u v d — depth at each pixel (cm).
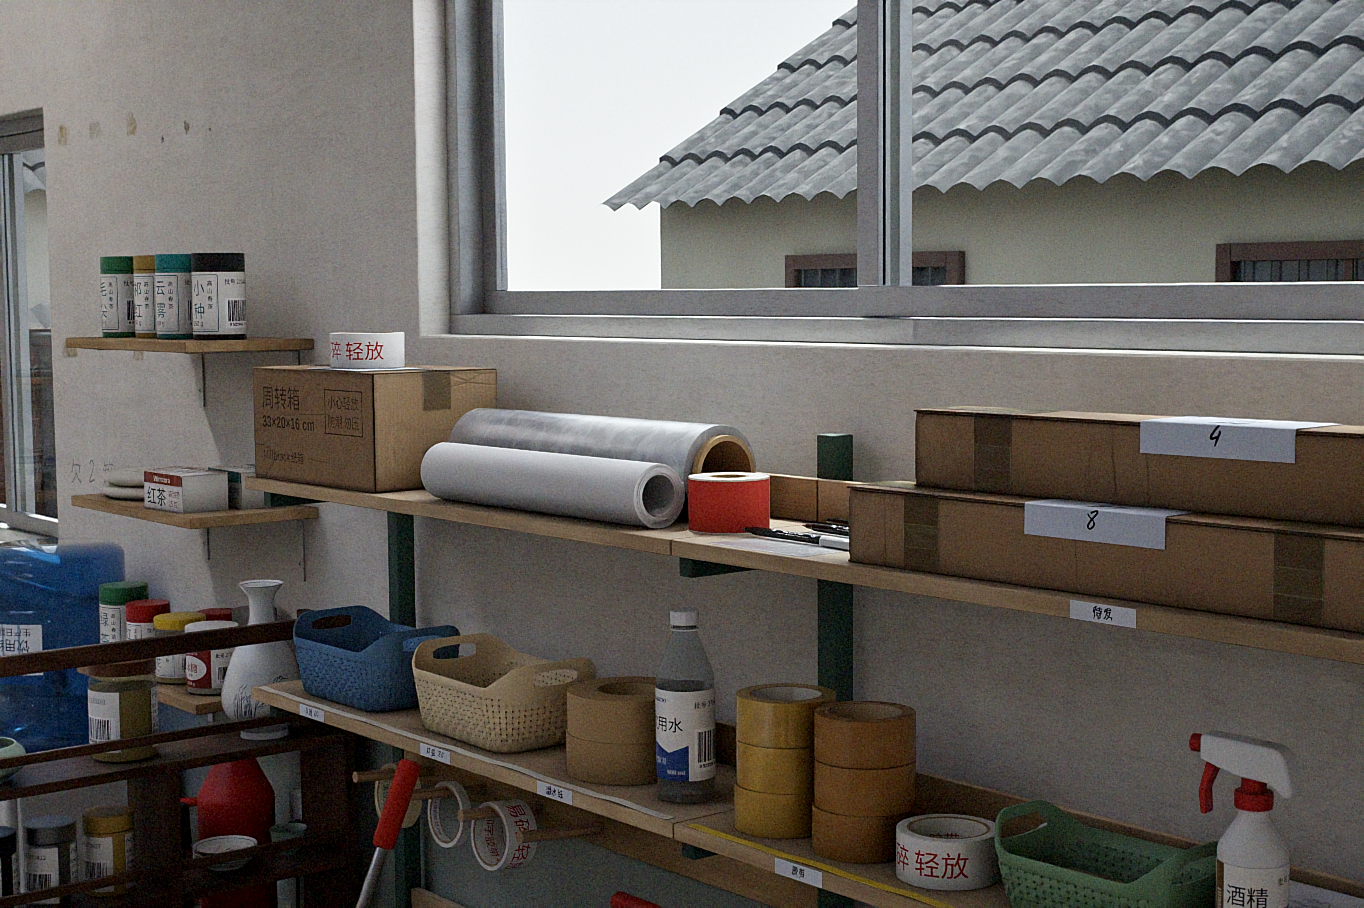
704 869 247.7
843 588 226.8
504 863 267.7
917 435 190.8
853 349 228.6
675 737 221.8
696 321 258.8
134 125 375.7
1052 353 205.8
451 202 302.3
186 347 312.5
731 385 245.7
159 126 367.3
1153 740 198.7
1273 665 187.3
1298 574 155.3
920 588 183.7
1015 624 212.0
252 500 327.8
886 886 191.3
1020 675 211.9
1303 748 185.3
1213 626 158.7
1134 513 167.0
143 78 371.3
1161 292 202.7
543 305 292.6
